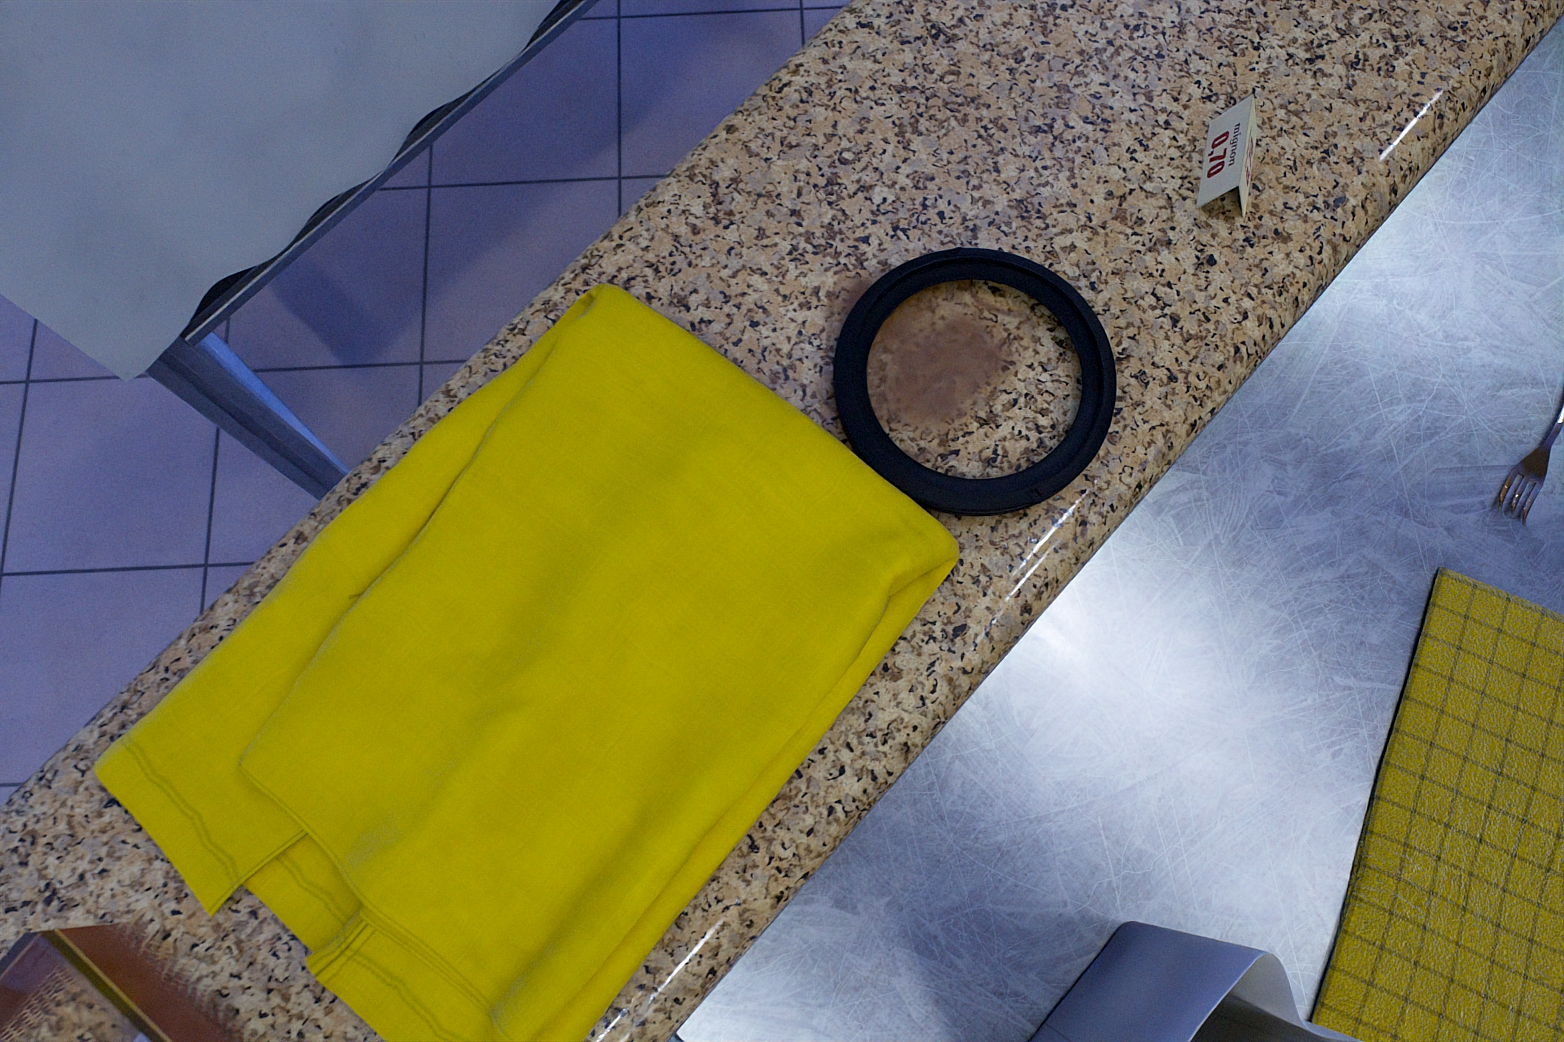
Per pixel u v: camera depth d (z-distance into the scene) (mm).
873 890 660
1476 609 693
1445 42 617
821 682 510
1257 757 677
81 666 1652
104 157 765
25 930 507
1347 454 725
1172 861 662
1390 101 608
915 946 652
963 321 577
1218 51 617
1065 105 610
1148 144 603
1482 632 689
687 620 523
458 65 940
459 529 524
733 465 529
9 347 1785
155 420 1750
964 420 564
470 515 526
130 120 748
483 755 496
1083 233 590
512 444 533
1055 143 604
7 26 650
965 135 606
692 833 490
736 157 604
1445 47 617
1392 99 608
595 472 533
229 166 835
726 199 598
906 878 662
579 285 586
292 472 1227
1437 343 744
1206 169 595
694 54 1907
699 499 522
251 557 1692
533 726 499
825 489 535
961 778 676
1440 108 608
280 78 814
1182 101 610
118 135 754
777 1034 641
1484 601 694
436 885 495
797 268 587
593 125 1874
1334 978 640
